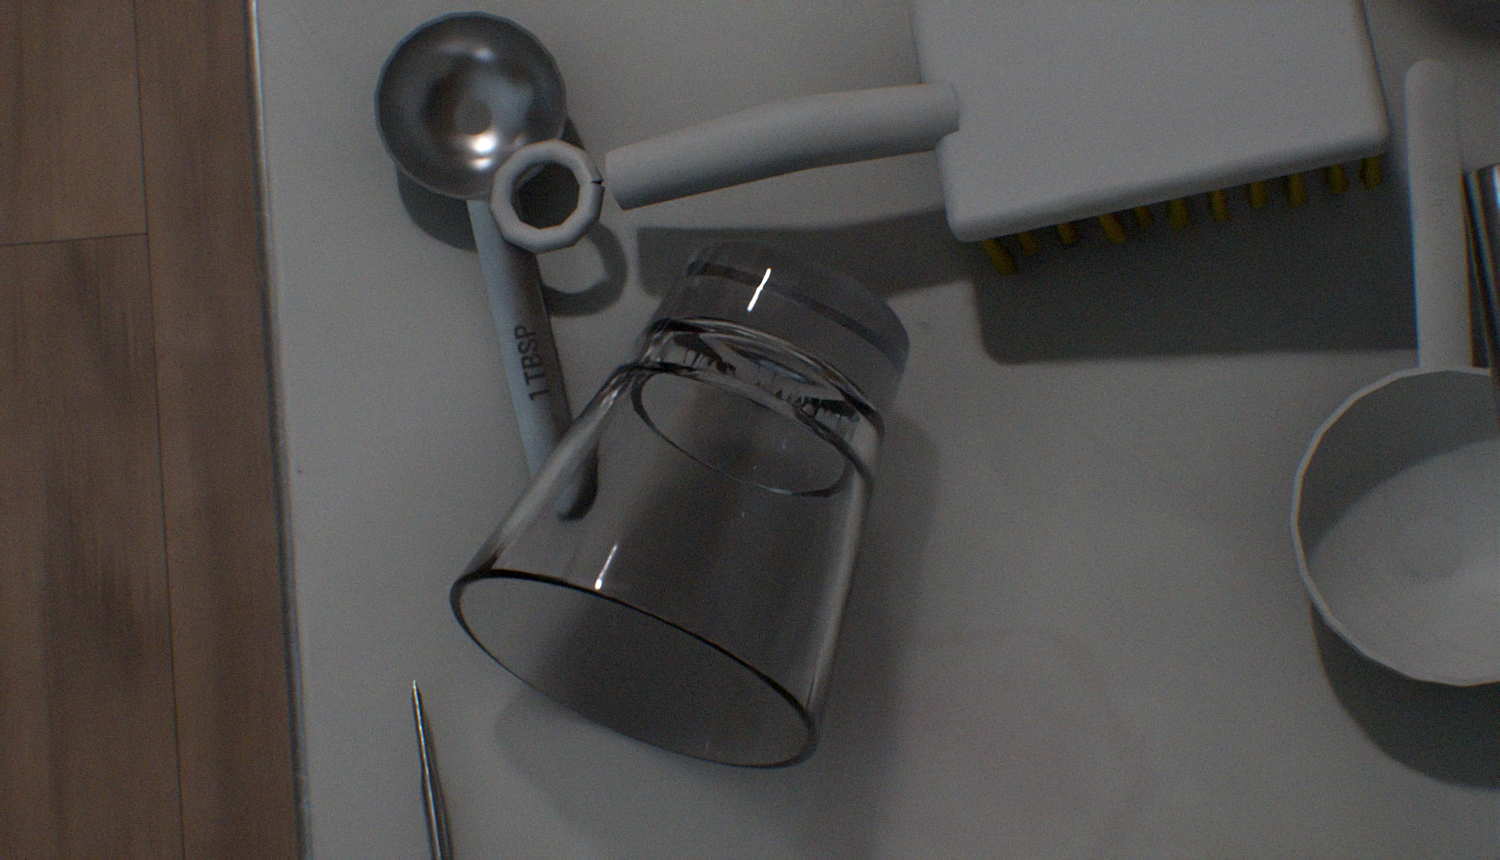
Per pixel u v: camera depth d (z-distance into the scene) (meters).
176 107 1.789
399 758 0.792
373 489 0.807
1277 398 0.814
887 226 0.823
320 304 0.817
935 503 0.807
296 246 0.820
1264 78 0.776
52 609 1.726
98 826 1.701
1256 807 0.791
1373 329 0.818
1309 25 0.777
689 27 0.834
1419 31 0.836
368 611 0.800
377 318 0.816
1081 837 0.789
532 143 0.821
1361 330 0.818
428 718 0.794
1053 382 0.814
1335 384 0.815
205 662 1.721
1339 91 0.772
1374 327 0.818
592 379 0.813
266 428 1.749
